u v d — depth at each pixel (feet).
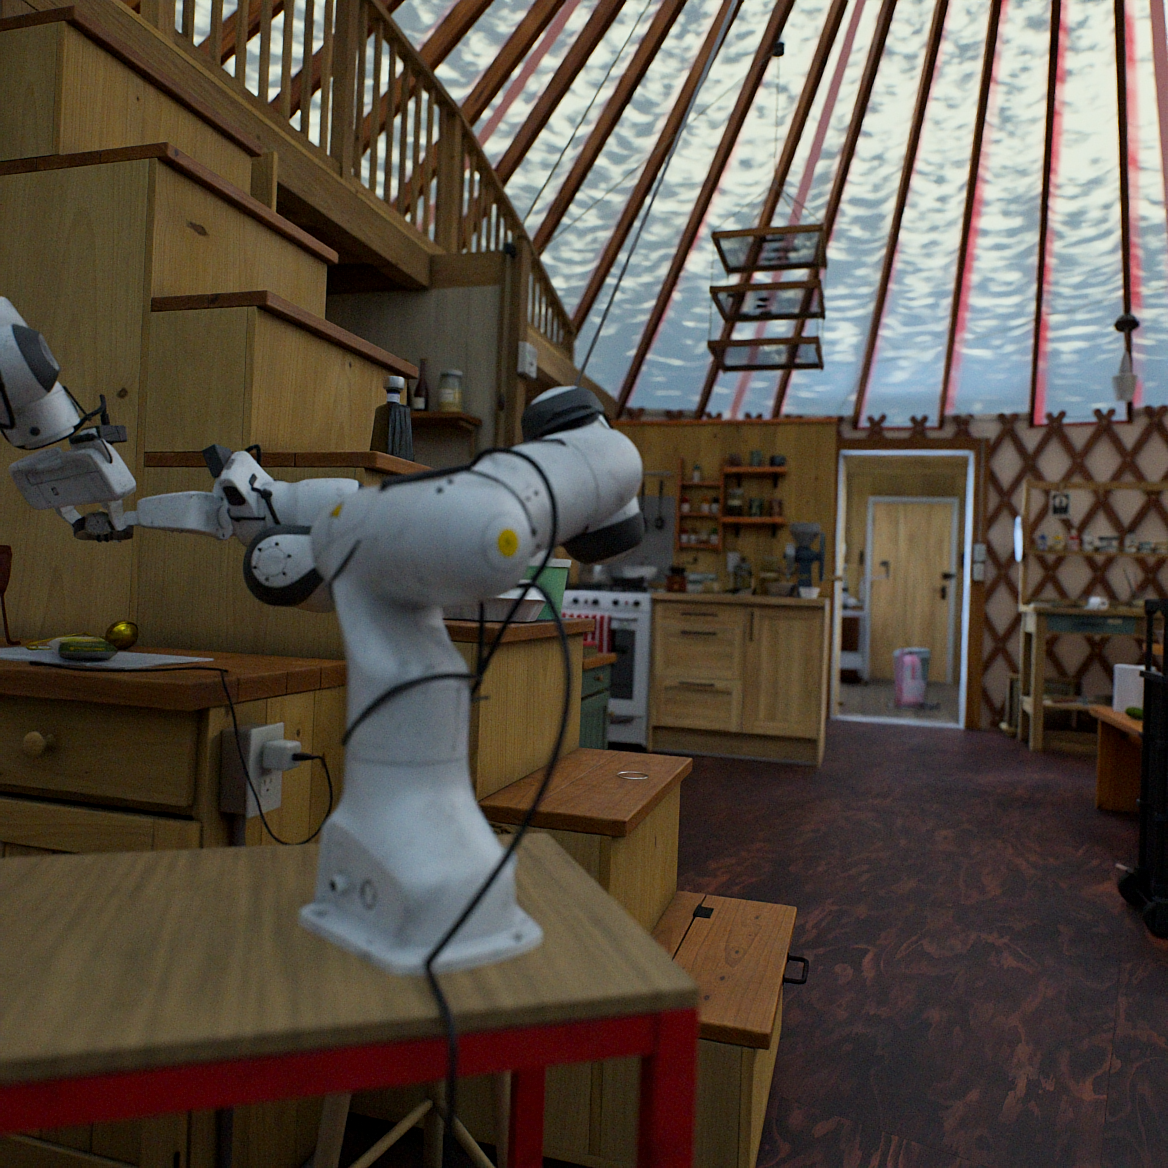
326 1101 3.819
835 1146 5.061
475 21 12.402
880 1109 5.446
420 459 12.310
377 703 2.603
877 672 34.302
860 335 20.000
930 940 8.179
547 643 5.857
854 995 6.989
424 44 13.002
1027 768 16.898
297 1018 2.050
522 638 5.216
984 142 15.229
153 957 2.343
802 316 13.795
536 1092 3.543
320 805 4.702
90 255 5.646
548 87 14.093
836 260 17.948
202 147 6.943
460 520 2.449
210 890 2.852
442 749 2.660
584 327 19.830
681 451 18.893
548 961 2.414
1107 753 13.678
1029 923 8.712
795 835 11.563
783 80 14.387
